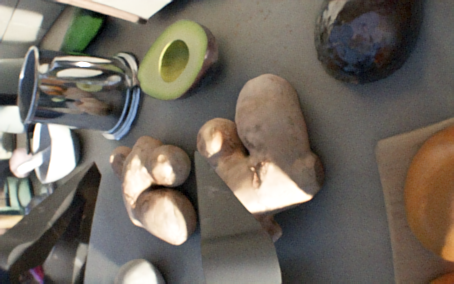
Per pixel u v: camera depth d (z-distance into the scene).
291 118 0.185
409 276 0.147
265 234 0.081
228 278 0.073
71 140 0.399
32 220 0.101
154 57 0.263
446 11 0.145
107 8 0.261
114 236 0.366
